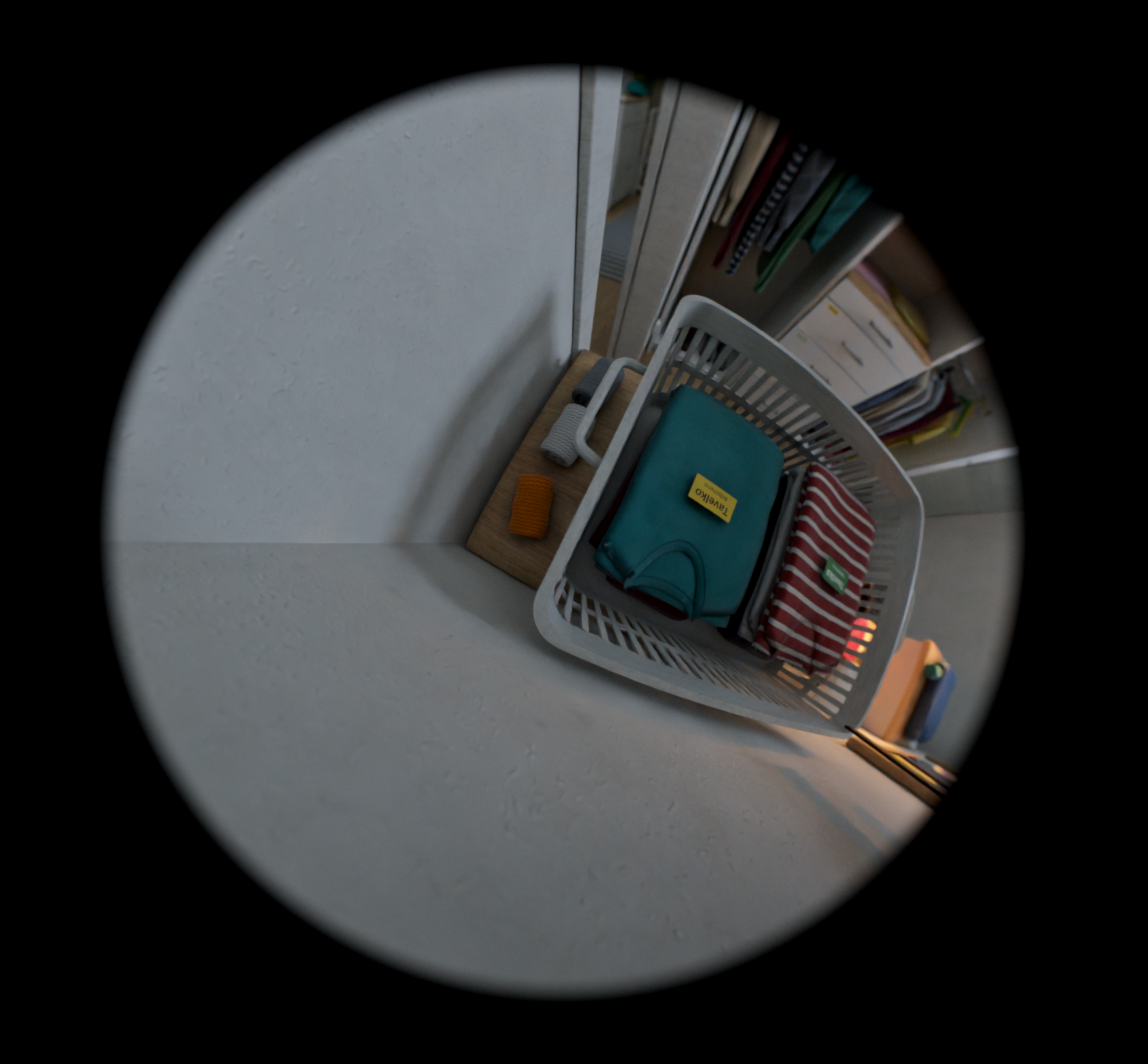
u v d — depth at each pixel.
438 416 0.165
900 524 0.168
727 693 0.156
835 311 0.462
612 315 1.337
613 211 1.402
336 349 0.070
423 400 0.142
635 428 0.317
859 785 0.087
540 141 0.055
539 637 0.181
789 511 0.217
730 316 0.152
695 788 0.076
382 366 0.098
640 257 0.624
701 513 0.225
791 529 0.216
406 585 0.139
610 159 0.086
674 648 0.226
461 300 0.114
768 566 0.221
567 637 0.147
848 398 0.706
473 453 0.248
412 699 0.067
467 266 0.098
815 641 0.196
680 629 0.306
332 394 0.081
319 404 0.077
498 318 0.154
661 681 0.141
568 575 0.306
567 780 0.064
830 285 0.406
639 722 0.121
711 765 0.097
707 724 0.148
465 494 0.280
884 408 0.600
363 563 0.127
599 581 0.311
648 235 0.525
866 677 0.151
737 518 0.221
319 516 0.105
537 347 0.237
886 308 0.310
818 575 0.193
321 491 0.100
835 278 0.373
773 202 0.302
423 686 0.076
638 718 0.126
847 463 0.194
